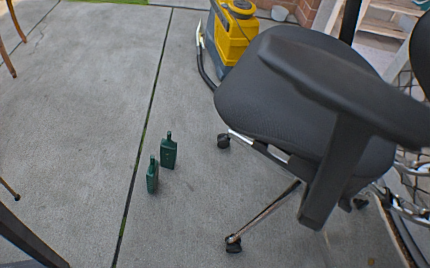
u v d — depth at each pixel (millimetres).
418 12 1497
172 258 744
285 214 833
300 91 294
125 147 1044
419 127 212
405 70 837
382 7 1517
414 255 687
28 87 1300
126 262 733
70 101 1230
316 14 1676
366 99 241
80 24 1783
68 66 1431
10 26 1792
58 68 1417
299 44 317
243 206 863
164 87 1309
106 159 1001
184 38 1649
